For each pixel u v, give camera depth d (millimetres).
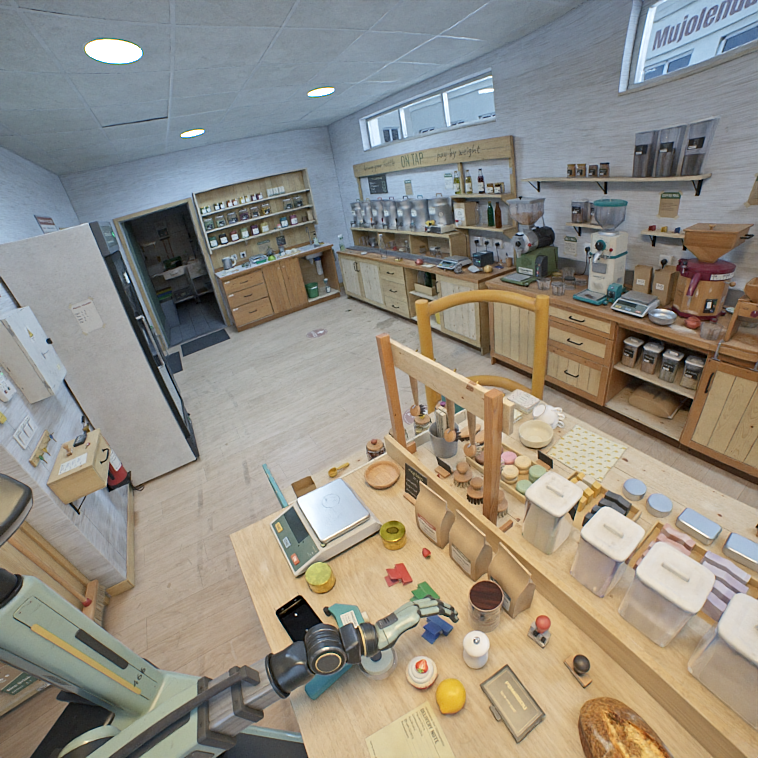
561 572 832
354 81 3141
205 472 2789
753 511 958
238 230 5430
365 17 1844
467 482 1297
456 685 636
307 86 3031
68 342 2117
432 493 952
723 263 1785
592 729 543
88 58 1698
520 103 2722
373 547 1038
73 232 1929
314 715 664
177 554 2105
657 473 1159
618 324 2213
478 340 3632
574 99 2349
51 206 3276
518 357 3158
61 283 1986
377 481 1263
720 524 944
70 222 3795
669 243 2226
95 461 1706
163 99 2468
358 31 2013
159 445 2696
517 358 3172
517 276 2968
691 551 891
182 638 1623
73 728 682
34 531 1518
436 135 3702
